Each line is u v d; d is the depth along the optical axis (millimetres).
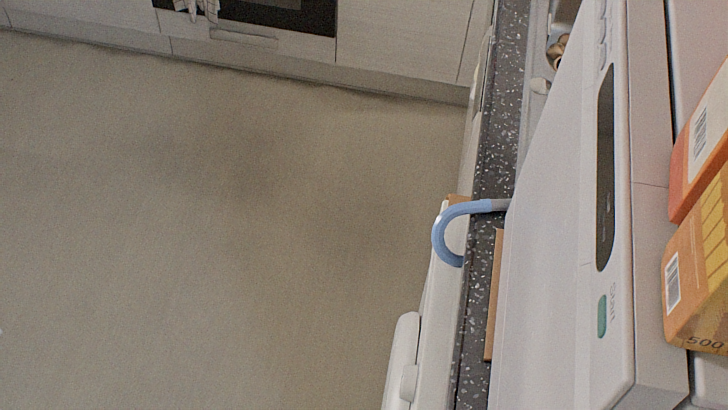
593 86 785
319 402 2019
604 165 623
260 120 2568
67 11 2547
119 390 2004
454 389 1099
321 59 2518
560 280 734
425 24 2321
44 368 2026
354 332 2142
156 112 2561
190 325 2124
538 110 1420
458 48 2375
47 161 2417
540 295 822
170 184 2395
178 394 2009
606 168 614
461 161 2229
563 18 1768
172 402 1995
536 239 911
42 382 2004
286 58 2620
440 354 1199
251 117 2573
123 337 2091
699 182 503
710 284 432
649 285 516
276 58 2628
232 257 2257
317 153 2502
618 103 617
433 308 1245
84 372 2027
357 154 2509
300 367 2072
